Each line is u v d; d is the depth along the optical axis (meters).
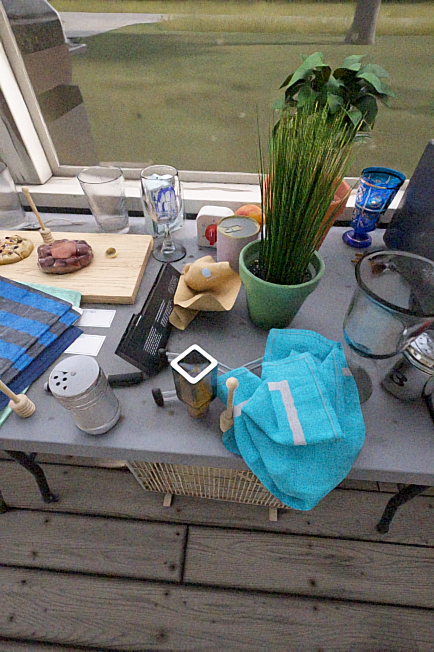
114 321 0.488
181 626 0.776
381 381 0.418
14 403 0.362
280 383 0.346
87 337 0.464
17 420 0.375
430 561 0.869
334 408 0.329
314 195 0.311
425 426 0.375
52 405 0.389
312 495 0.306
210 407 0.389
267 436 0.328
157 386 0.409
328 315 0.502
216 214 0.576
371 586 0.831
